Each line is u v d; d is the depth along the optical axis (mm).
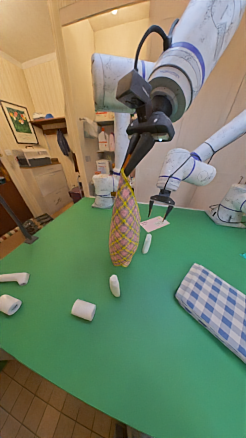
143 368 249
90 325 320
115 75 208
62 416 484
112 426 466
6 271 462
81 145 1219
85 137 1211
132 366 252
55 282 429
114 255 332
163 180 427
